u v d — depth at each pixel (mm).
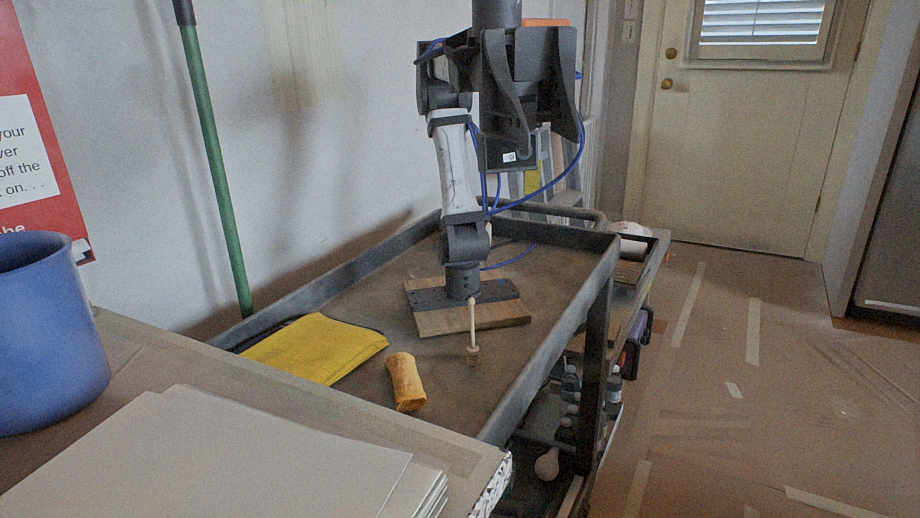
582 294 911
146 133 788
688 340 2301
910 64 2017
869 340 2267
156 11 771
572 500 1296
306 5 1014
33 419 507
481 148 617
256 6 918
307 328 877
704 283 2792
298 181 1076
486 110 538
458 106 924
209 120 792
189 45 748
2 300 463
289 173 1051
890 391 1958
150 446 448
